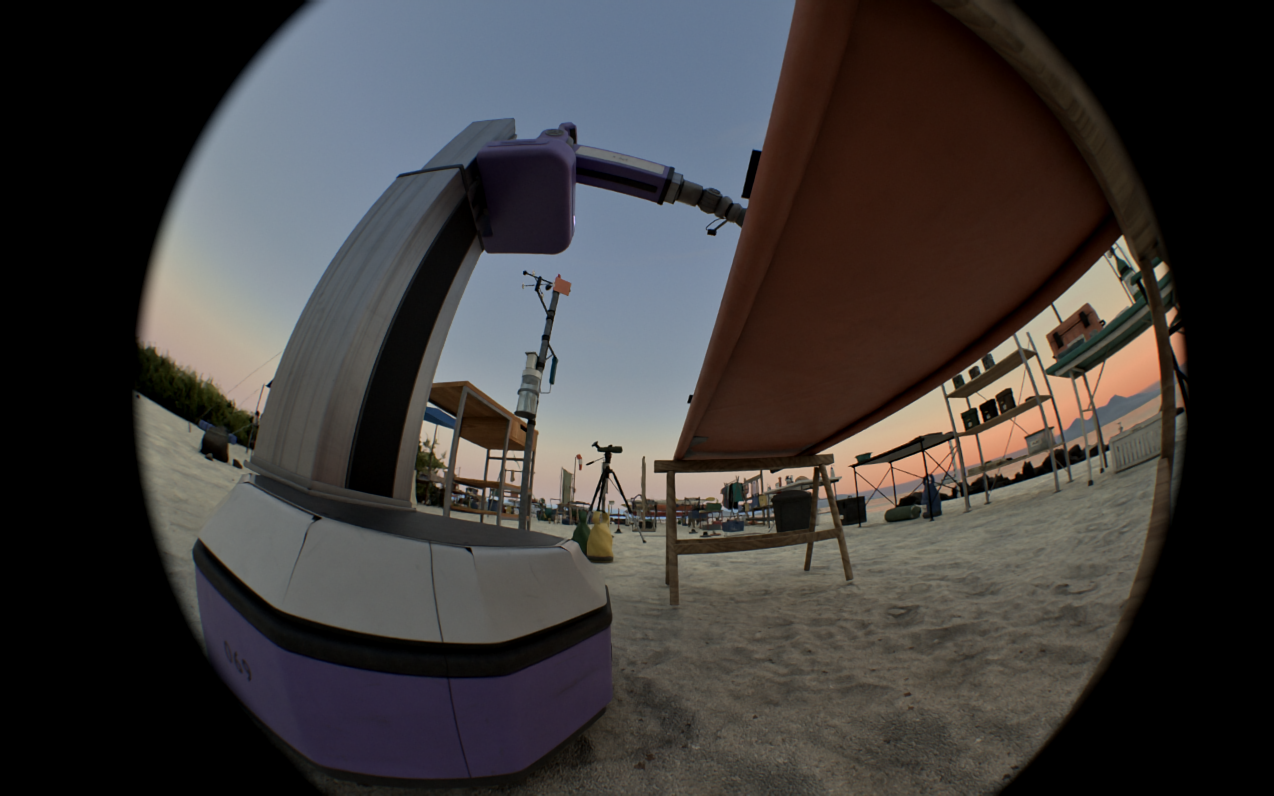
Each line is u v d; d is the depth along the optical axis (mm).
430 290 481
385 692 76
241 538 62
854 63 99
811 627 515
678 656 454
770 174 182
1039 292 226
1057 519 438
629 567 1573
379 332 346
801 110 129
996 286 252
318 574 93
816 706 228
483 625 152
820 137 164
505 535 353
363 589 113
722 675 365
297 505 122
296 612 62
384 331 358
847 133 154
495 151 501
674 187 752
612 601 856
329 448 243
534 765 113
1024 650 109
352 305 298
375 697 69
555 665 182
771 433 889
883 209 210
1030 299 248
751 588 979
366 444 325
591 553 1705
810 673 320
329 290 296
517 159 526
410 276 404
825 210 227
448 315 575
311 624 68
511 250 788
